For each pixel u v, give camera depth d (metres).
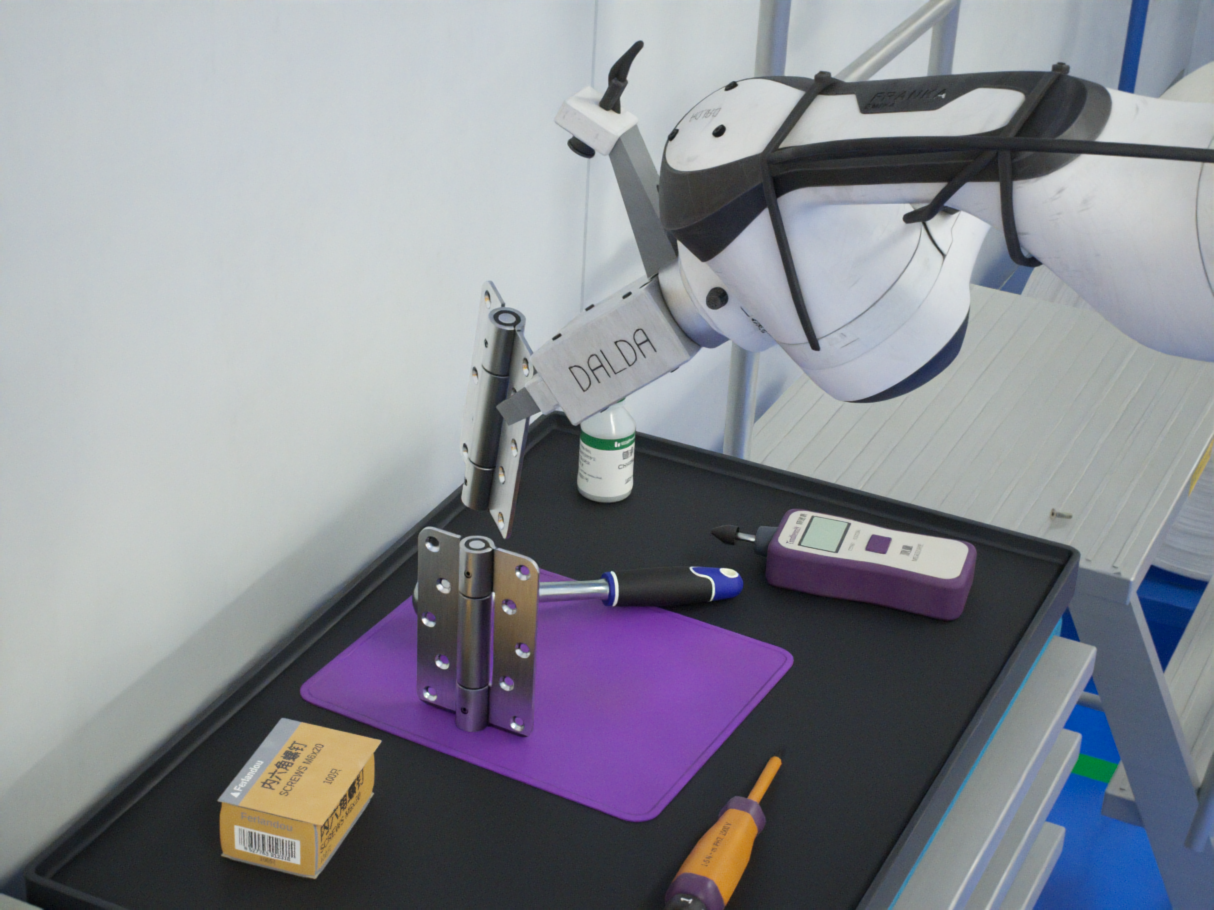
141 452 1.620
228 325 1.683
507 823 1.516
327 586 1.923
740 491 1.917
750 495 1.912
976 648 1.727
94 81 1.468
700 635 1.721
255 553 1.800
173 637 1.720
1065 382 2.530
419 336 1.965
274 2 1.635
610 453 1.865
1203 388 2.535
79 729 1.634
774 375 2.867
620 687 1.657
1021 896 1.807
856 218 1.147
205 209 1.619
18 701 1.558
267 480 1.790
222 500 1.736
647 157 1.323
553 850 1.494
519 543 1.826
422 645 1.604
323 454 1.861
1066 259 1.024
